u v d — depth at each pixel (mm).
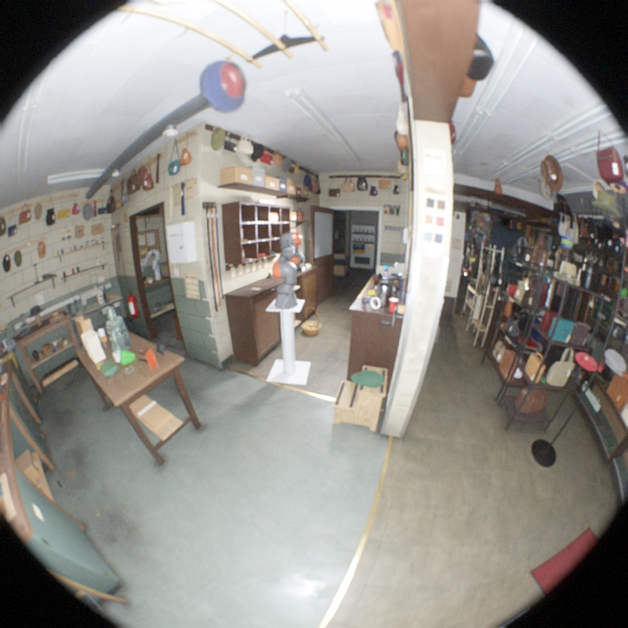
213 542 839
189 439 1637
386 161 3216
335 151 2940
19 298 1333
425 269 1204
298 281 3571
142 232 3539
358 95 1285
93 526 544
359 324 2037
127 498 932
